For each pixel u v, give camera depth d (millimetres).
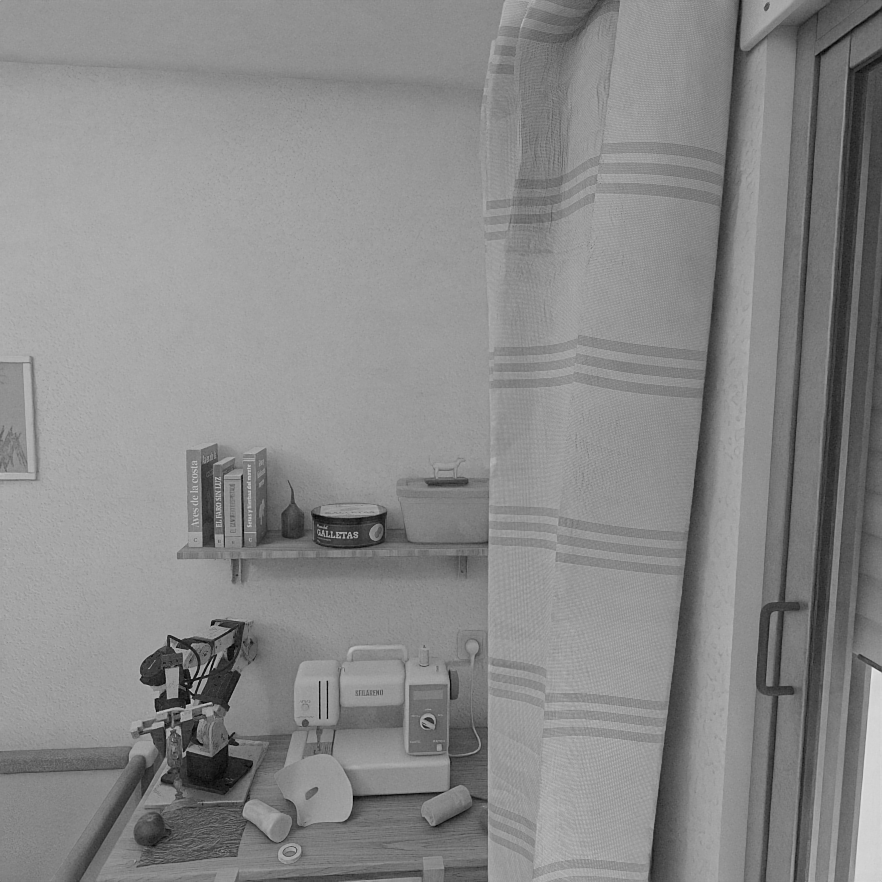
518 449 835
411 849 1356
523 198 777
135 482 1697
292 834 1395
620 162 692
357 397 1731
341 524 1553
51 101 1589
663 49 658
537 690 842
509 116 858
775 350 679
